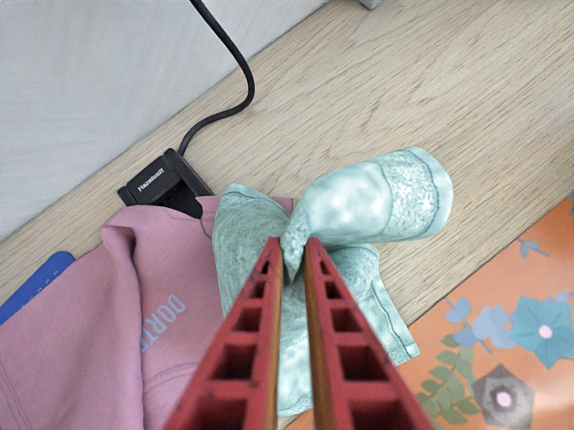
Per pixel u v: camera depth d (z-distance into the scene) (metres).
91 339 0.231
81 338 0.240
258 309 0.066
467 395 0.201
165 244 0.218
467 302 0.215
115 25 0.201
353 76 0.274
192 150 0.277
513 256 0.218
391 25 0.283
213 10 0.235
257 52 0.299
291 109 0.274
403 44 0.276
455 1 0.280
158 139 0.285
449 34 0.272
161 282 0.235
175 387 0.218
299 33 0.294
